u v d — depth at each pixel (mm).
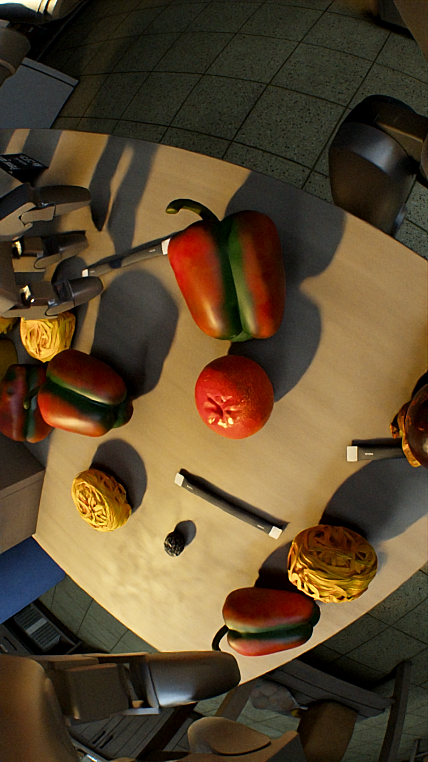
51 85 1014
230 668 93
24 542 1712
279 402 269
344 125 246
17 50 78
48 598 2123
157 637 410
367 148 237
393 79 635
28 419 338
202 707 1697
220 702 1587
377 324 226
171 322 296
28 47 84
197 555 336
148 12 869
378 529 252
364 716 858
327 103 771
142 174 279
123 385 286
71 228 326
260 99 854
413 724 1011
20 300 245
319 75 742
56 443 397
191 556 340
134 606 410
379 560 255
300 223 234
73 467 391
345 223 220
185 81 934
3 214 177
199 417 302
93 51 1053
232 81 868
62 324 318
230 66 850
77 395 277
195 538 332
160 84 976
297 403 263
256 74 826
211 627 356
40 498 444
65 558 456
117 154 285
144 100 1021
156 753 639
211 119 943
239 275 198
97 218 309
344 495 260
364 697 839
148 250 284
